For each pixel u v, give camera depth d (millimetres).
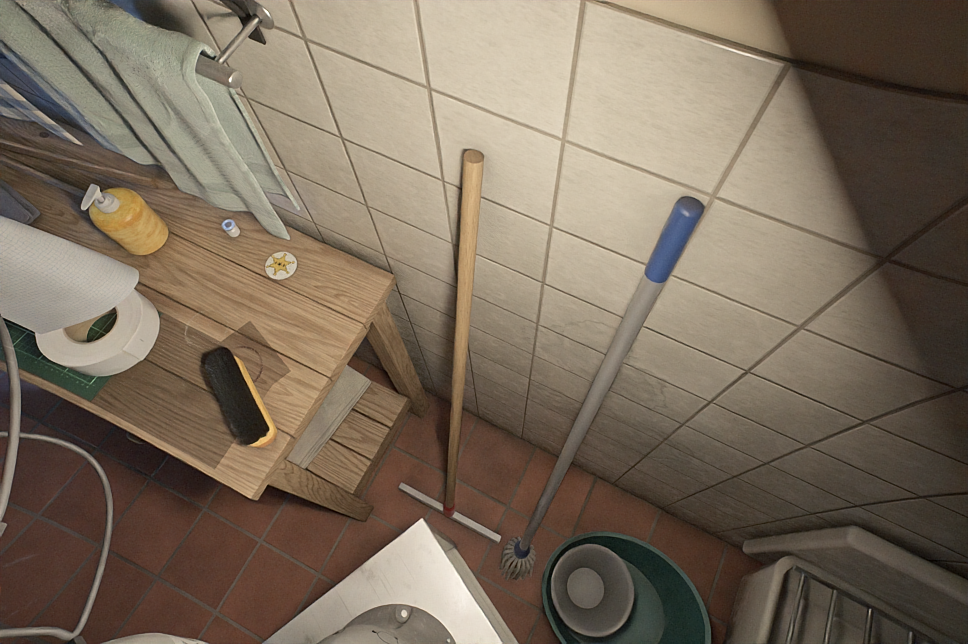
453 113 613
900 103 395
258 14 620
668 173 540
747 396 848
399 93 628
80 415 1872
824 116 423
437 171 723
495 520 1718
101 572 493
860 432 785
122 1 743
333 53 624
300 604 1645
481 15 488
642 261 680
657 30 425
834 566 1207
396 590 1004
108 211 1009
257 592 1660
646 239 640
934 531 948
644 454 1334
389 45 572
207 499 1761
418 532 1039
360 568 1019
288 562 1688
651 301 650
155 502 1762
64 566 1706
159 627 1636
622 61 461
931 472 792
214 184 825
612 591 1434
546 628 1608
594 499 1736
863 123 415
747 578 1430
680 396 960
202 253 1096
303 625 987
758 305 649
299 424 967
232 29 676
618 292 766
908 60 378
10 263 816
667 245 577
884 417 726
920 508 900
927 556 1050
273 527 1726
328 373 998
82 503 1769
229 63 741
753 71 418
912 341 585
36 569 1708
